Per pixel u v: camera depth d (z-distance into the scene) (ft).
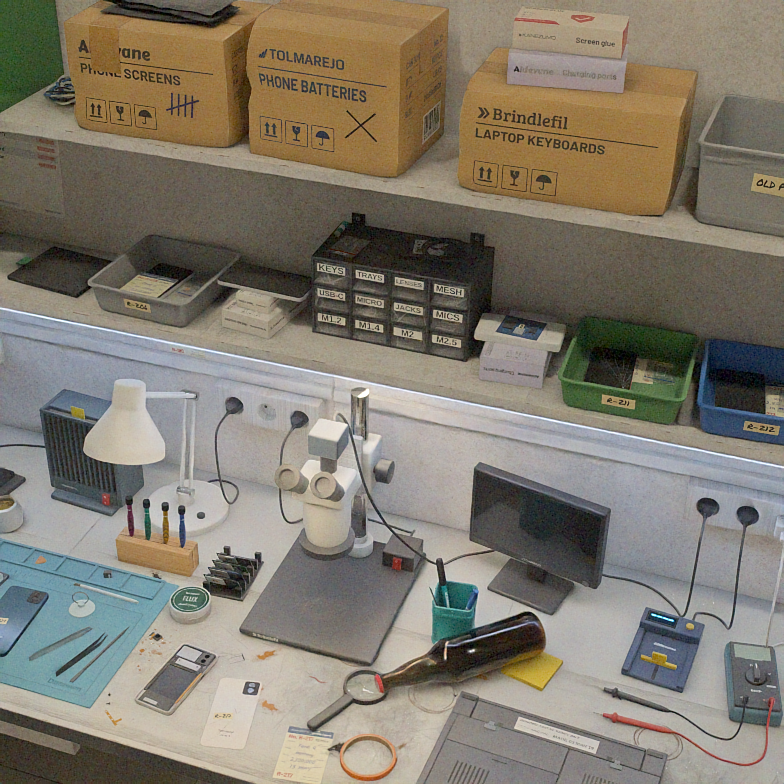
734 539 7.427
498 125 5.860
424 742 6.615
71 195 7.726
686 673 6.990
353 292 6.896
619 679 7.014
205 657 7.058
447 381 6.694
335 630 7.214
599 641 7.258
